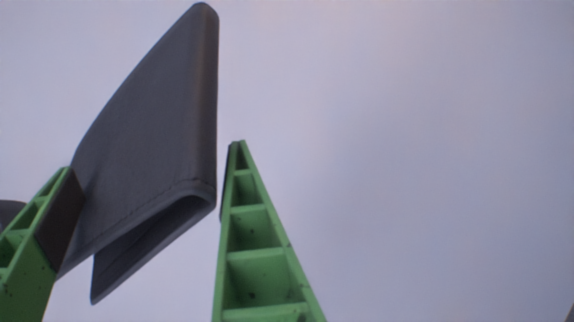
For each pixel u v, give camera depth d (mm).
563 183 488
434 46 506
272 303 102
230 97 500
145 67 156
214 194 111
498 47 506
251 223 110
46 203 121
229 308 89
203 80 127
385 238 483
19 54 509
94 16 513
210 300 476
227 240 99
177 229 123
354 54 505
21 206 469
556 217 483
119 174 133
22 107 501
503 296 474
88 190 149
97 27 511
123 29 510
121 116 153
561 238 480
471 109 497
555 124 495
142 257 137
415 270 479
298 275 87
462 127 495
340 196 488
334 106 498
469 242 481
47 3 516
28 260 105
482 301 474
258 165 492
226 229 102
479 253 480
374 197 487
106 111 174
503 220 484
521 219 484
